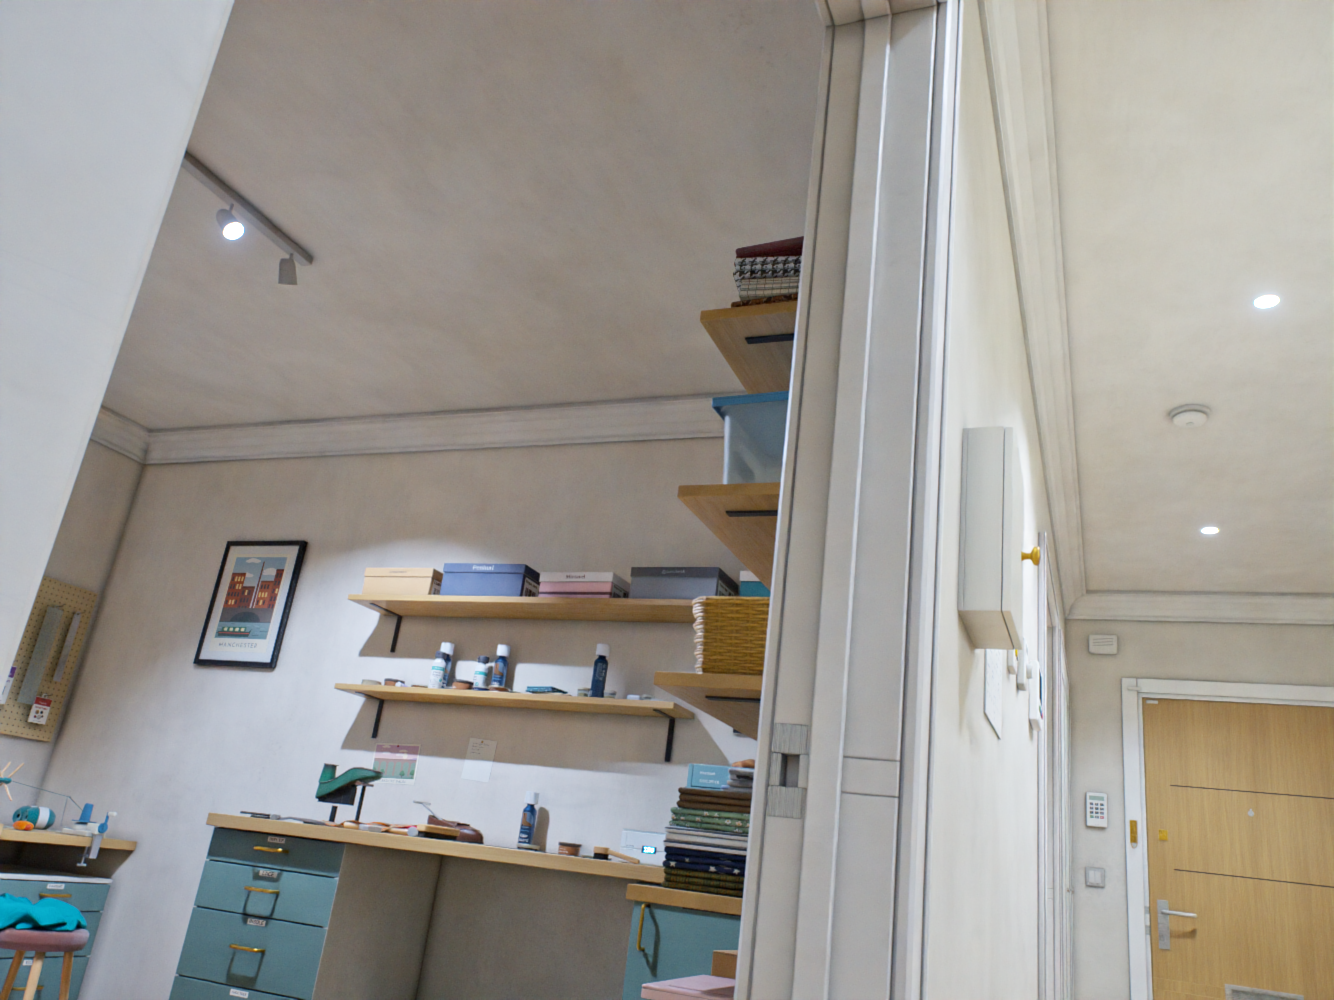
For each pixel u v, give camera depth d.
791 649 1.174
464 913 3.615
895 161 1.357
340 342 3.860
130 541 4.933
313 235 3.193
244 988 3.219
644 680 3.692
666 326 3.452
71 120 0.200
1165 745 5.274
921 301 1.277
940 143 1.347
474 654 3.996
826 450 1.246
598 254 3.097
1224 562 4.915
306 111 2.651
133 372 4.364
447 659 3.957
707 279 3.153
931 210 1.317
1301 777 5.015
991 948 1.888
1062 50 2.175
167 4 0.221
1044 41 2.136
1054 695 4.193
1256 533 4.530
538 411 4.182
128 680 4.618
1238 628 5.339
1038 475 3.578
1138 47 2.146
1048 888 3.956
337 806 3.625
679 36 2.262
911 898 1.043
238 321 3.802
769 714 1.162
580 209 2.897
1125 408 3.605
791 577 1.205
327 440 4.647
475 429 4.341
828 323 1.308
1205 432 3.702
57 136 0.197
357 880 3.302
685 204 2.818
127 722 4.532
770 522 1.807
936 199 1.320
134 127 0.212
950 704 1.456
